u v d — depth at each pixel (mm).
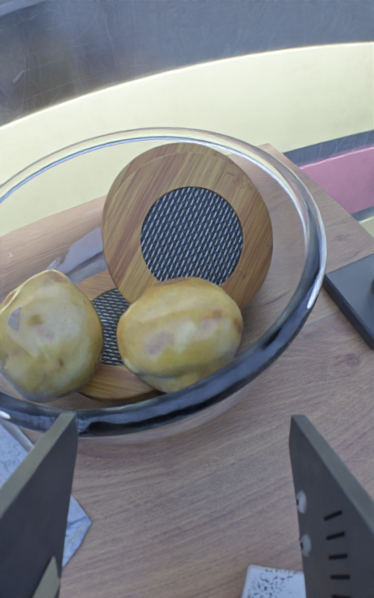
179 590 146
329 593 62
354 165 604
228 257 208
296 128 494
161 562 155
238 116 444
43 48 297
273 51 392
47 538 74
